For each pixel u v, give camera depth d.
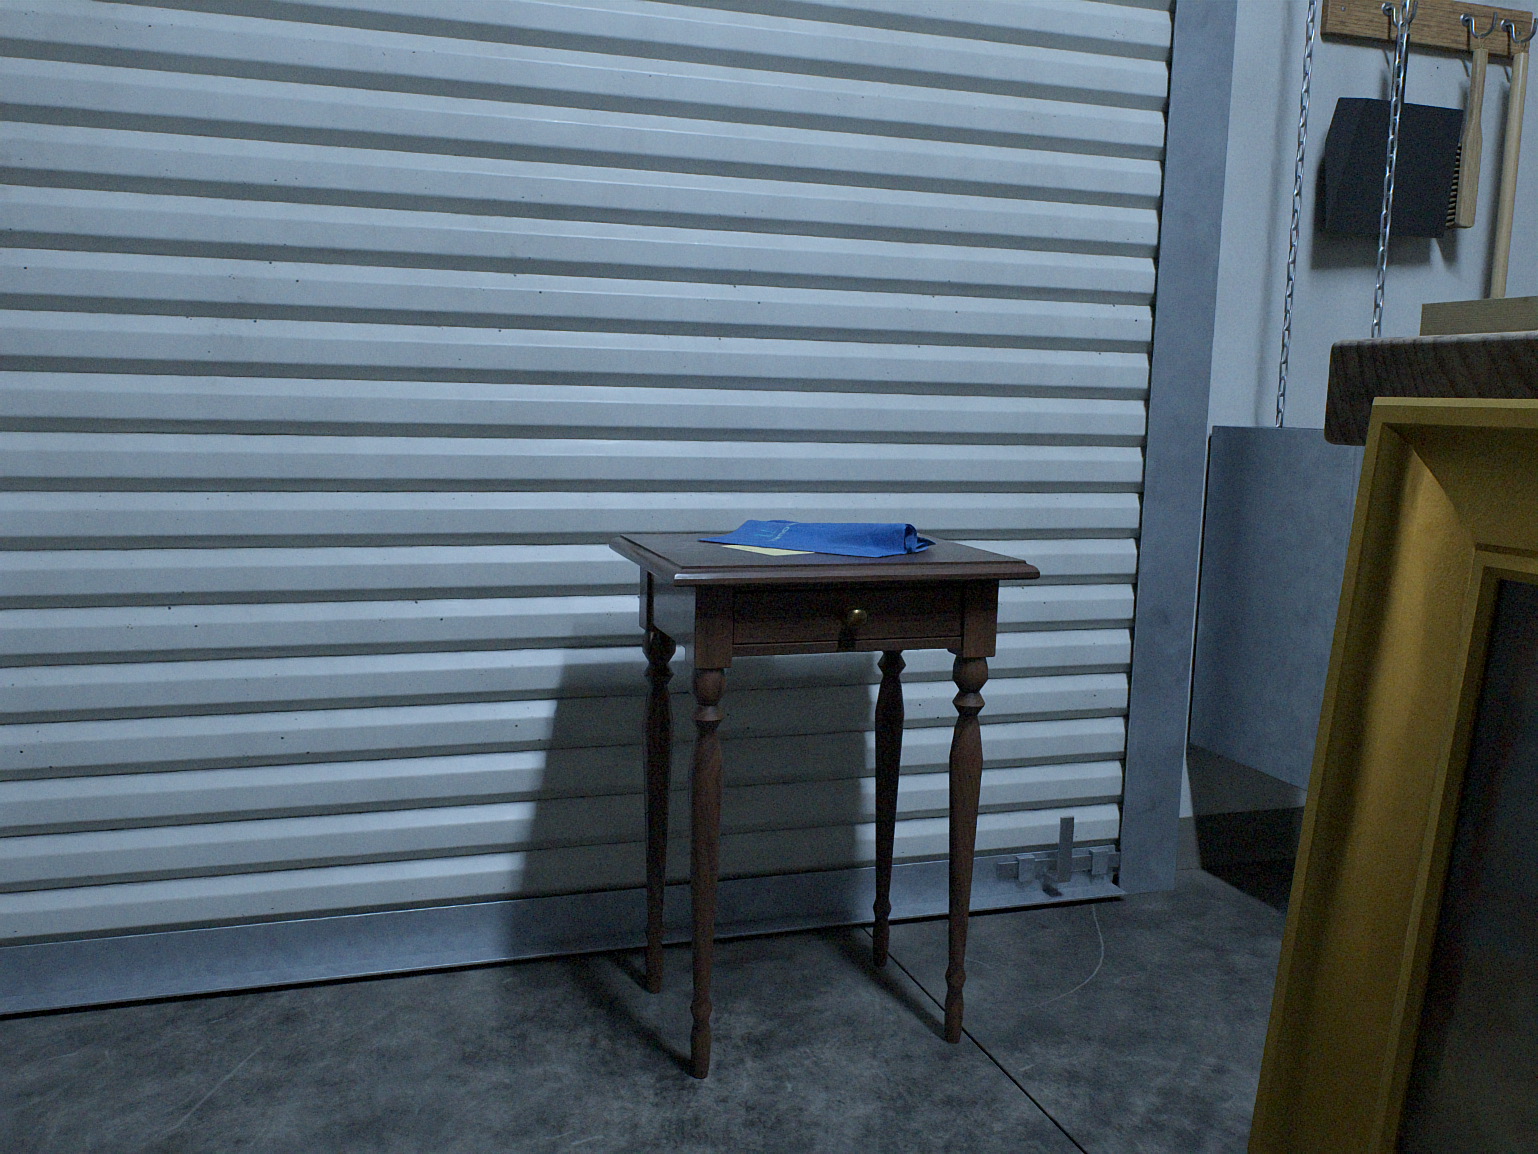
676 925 2.053
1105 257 2.139
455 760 1.929
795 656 2.056
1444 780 0.428
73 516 1.719
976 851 2.207
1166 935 2.116
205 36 1.687
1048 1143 1.515
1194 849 2.417
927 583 1.627
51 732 1.755
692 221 1.921
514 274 1.860
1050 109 2.063
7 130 1.642
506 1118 1.538
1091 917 2.182
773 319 1.969
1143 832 2.279
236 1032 1.725
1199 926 2.156
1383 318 2.385
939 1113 1.572
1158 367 2.160
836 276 1.991
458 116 1.794
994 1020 1.812
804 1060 1.690
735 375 1.964
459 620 1.890
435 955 1.933
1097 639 2.226
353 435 1.827
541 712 1.950
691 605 1.551
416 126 1.779
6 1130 1.488
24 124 1.653
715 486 1.988
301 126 1.737
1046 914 2.190
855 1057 1.701
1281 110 2.260
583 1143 1.491
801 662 2.060
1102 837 2.278
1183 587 2.234
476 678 1.909
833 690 2.098
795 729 2.081
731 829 2.073
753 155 1.925
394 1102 1.566
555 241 1.856
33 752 1.743
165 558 1.767
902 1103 1.593
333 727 1.857
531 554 1.916
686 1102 1.583
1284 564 2.121
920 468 2.076
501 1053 1.688
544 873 1.981
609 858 2.013
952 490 2.114
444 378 1.849
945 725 2.172
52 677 1.744
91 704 1.757
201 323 1.743
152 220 1.698
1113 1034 1.780
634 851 2.029
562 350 1.881
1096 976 1.959
